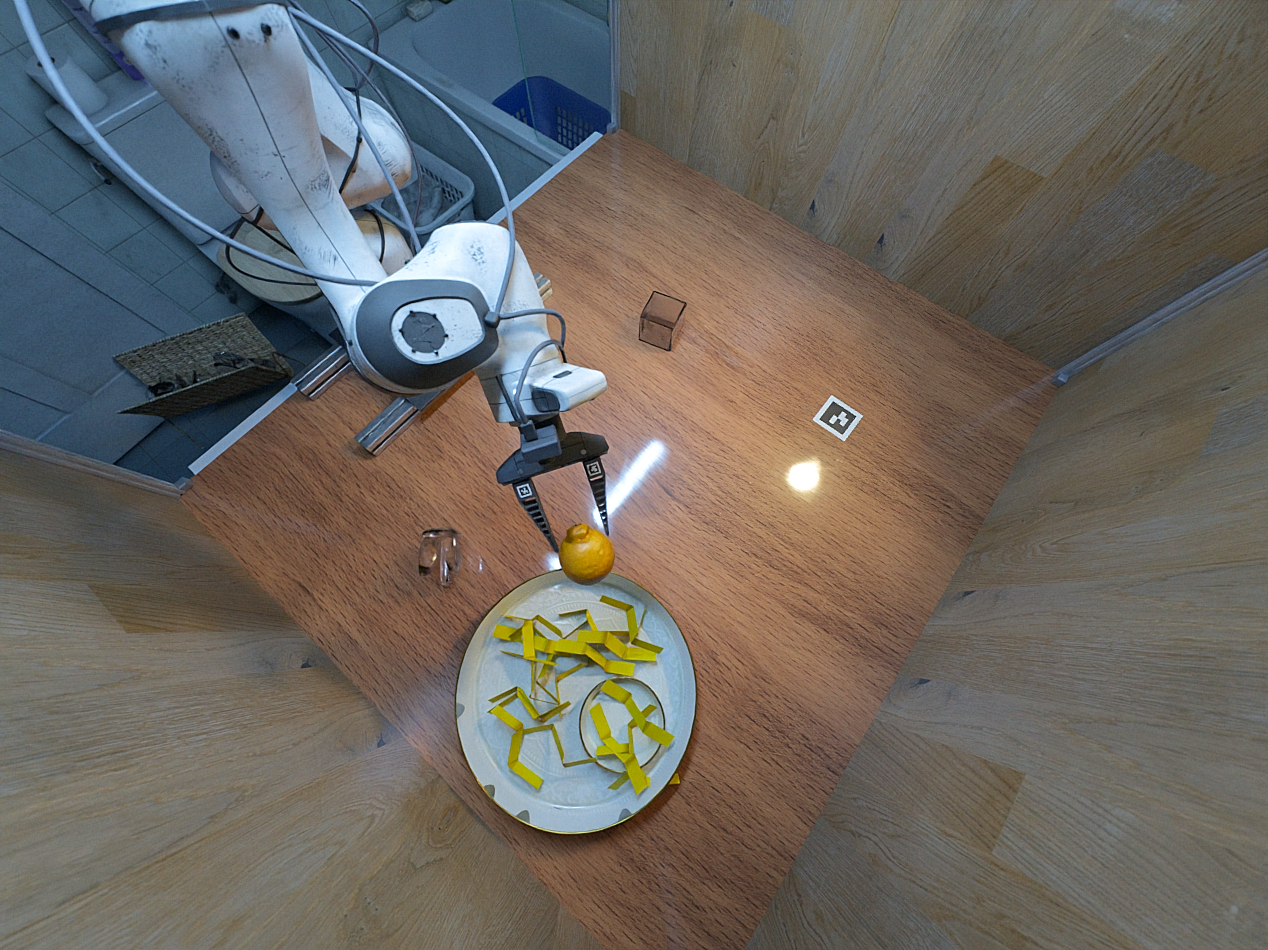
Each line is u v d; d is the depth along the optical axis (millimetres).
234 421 1796
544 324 418
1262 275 627
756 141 975
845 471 858
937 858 468
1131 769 374
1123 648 447
